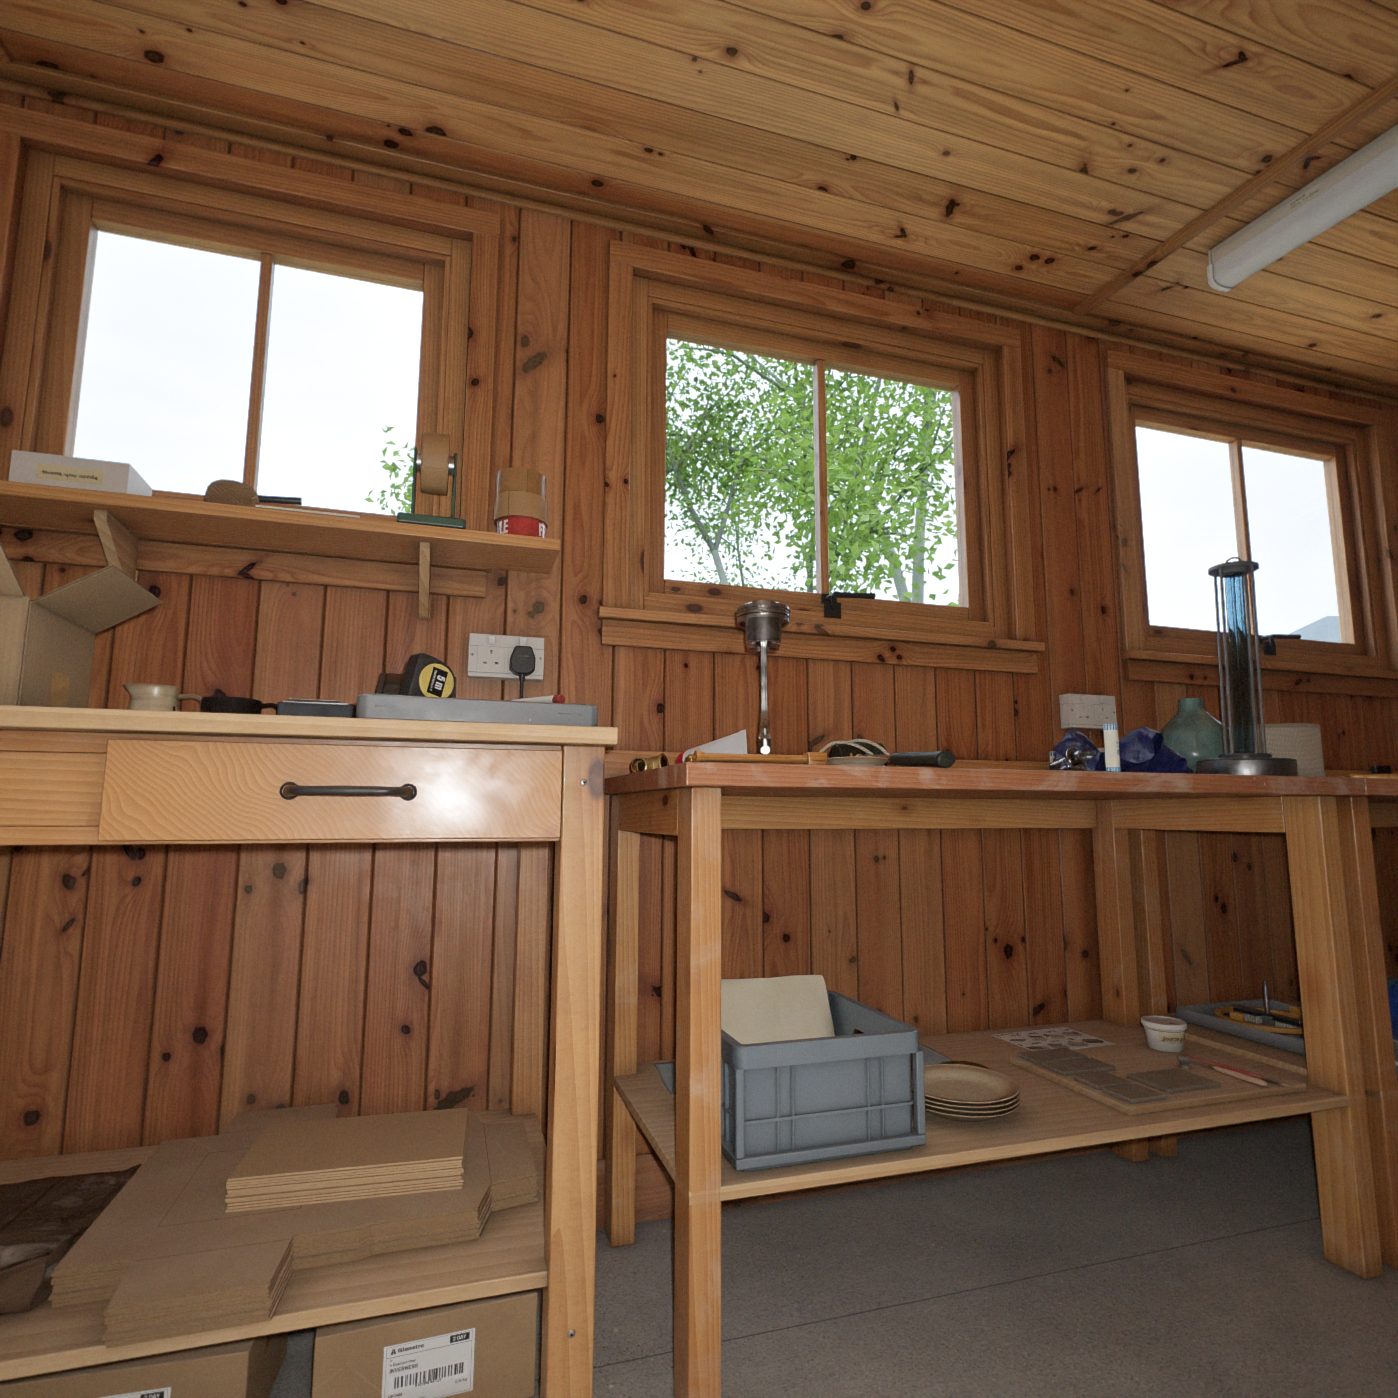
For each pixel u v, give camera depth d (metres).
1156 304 2.144
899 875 1.860
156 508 1.313
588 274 1.804
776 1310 1.296
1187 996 2.065
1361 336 2.278
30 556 1.402
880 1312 1.291
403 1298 0.924
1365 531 2.529
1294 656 2.363
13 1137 1.306
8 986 1.328
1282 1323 1.267
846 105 1.526
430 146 1.647
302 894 1.477
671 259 1.859
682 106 1.537
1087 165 1.663
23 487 1.259
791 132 1.593
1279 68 1.428
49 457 1.297
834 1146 1.143
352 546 1.492
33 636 0.929
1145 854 1.968
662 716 1.729
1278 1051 1.692
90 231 1.555
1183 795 1.547
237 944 1.436
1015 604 2.042
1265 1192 1.707
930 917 1.867
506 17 1.361
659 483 1.848
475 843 1.580
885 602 1.993
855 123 1.568
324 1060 1.455
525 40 1.403
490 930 1.569
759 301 1.952
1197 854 2.133
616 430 1.765
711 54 1.423
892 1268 1.416
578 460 1.743
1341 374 2.486
